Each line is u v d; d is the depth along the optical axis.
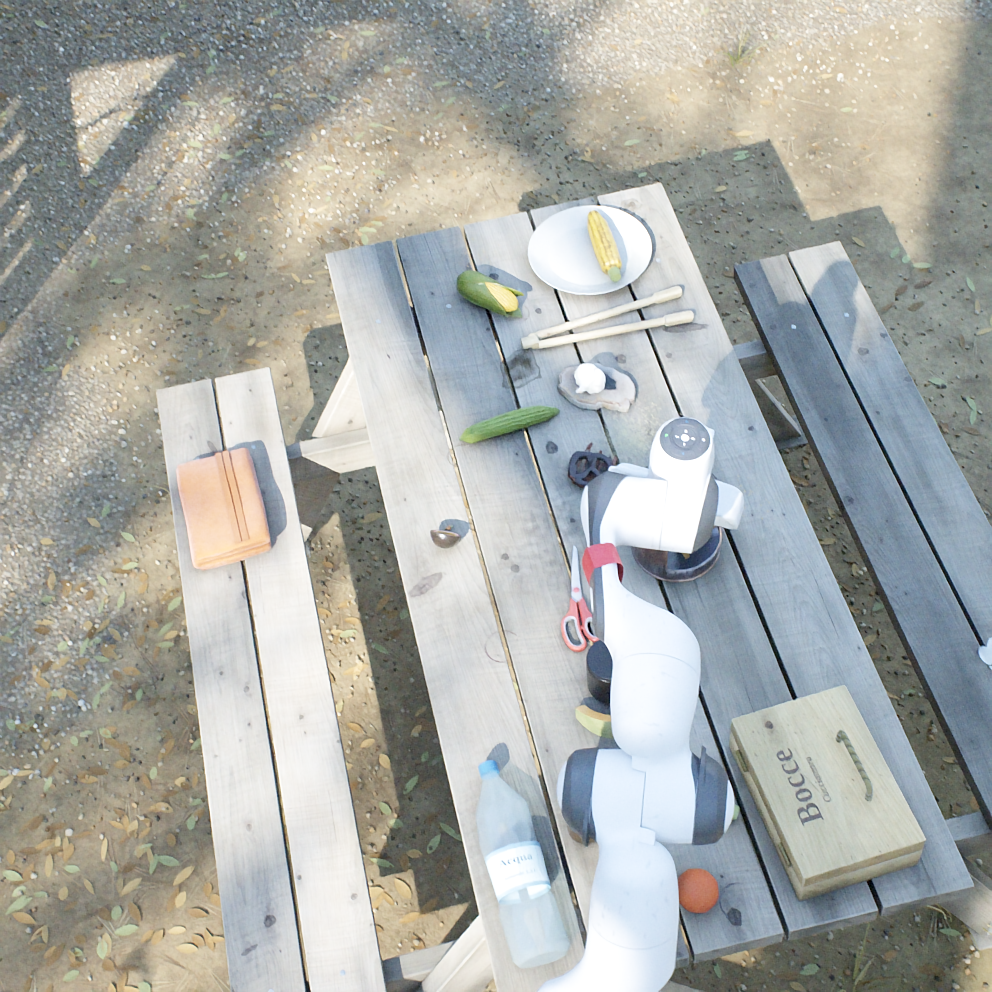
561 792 1.954
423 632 2.660
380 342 3.065
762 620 2.655
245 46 4.817
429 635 2.656
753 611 2.641
